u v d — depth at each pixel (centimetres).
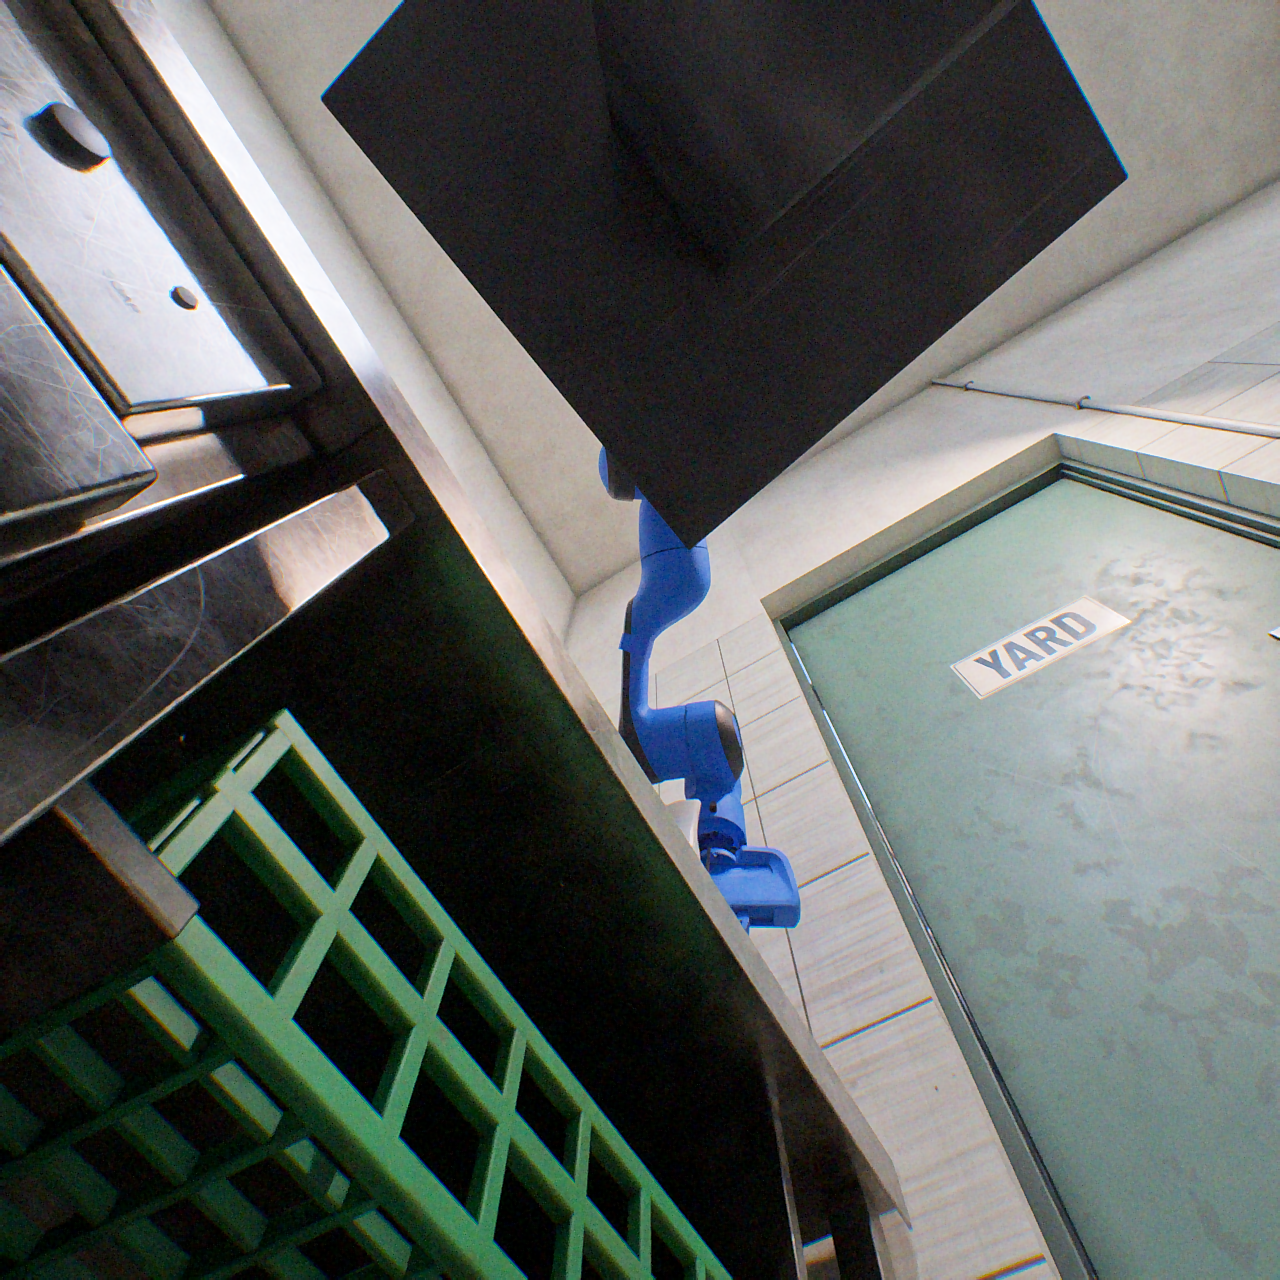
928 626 140.4
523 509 261.8
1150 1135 58.9
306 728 43.0
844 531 179.9
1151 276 217.1
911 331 37.5
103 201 26.8
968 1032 70.1
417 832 45.2
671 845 45.2
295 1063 22.0
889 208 35.8
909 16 8.6
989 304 241.3
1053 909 79.2
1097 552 130.4
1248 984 63.8
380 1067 50.9
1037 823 89.6
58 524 20.1
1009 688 112.9
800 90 12.8
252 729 28.5
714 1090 51.5
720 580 199.5
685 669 162.5
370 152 35.1
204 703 42.5
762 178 18.4
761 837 101.0
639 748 85.4
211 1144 53.1
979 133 34.8
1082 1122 62.0
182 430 28.3
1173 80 222.3
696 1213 48.7
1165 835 79.3
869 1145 53.7
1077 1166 59.8
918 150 35.0
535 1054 33.1
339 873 27.9
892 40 9.3
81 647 17.4
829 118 12.5
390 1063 26.0
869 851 89.8
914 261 36.5
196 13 202.8
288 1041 22.2
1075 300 239.9
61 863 17.9
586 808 44.7
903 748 114.7
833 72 11.2
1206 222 232.9
